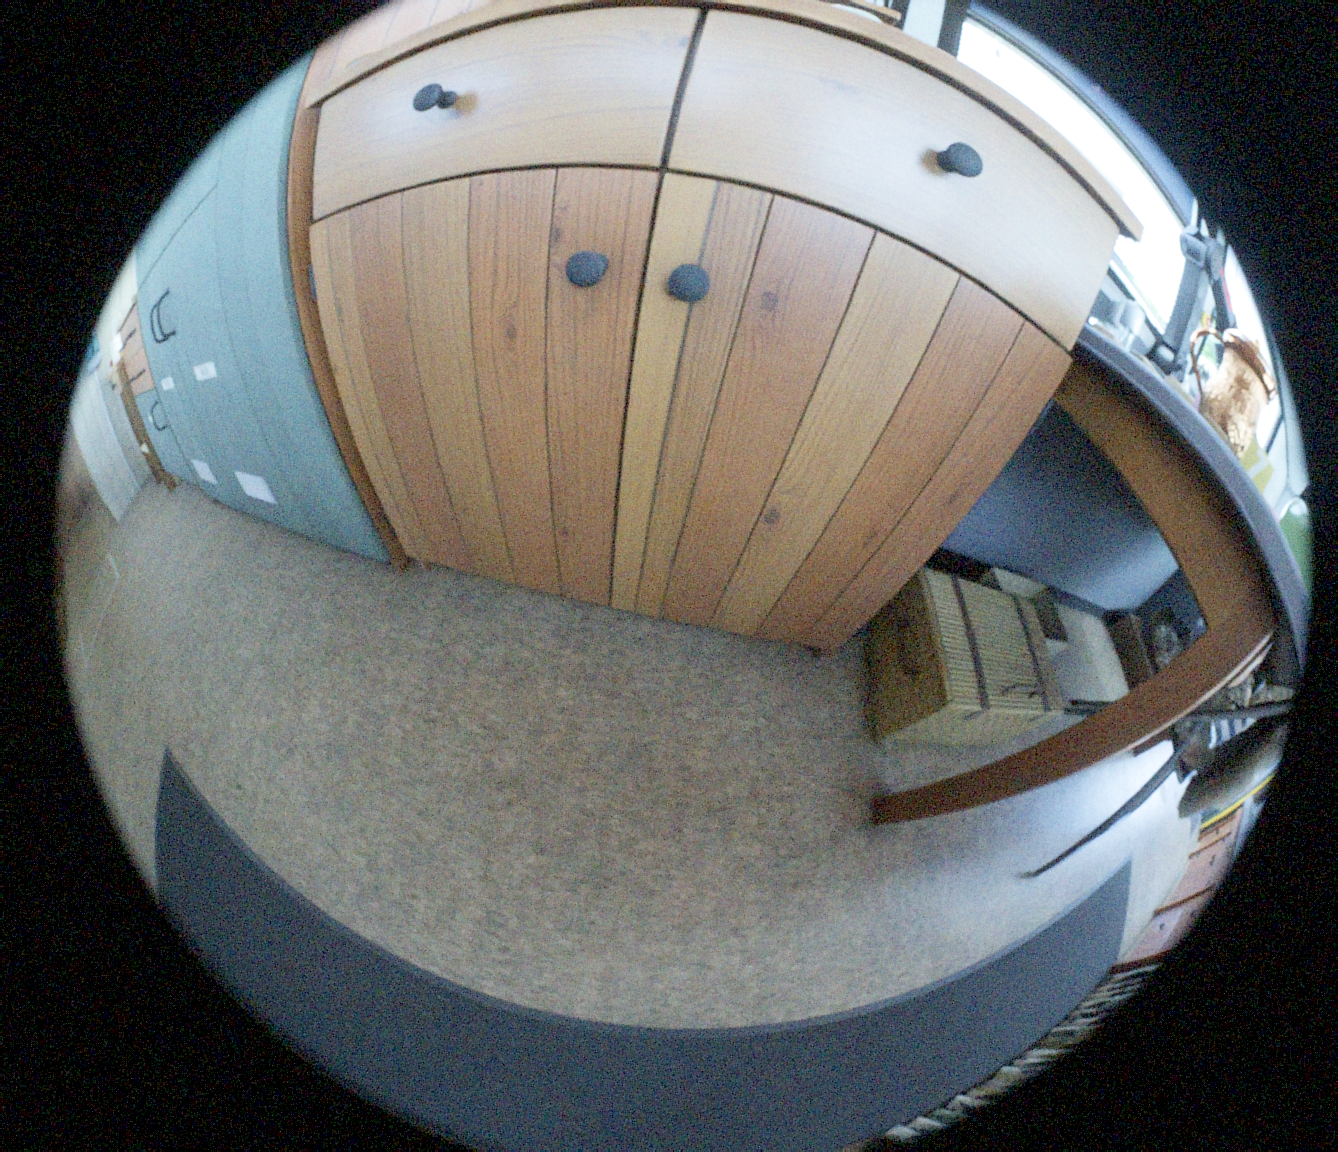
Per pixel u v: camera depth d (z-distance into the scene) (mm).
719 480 427
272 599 555
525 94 127
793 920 423
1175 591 747
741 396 346
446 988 238
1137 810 474
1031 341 227
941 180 151
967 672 527
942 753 647
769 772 594
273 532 655
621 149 179
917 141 130
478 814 461
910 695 598
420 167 165
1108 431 245
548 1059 184
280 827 297
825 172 177
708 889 452
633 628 730
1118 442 231
